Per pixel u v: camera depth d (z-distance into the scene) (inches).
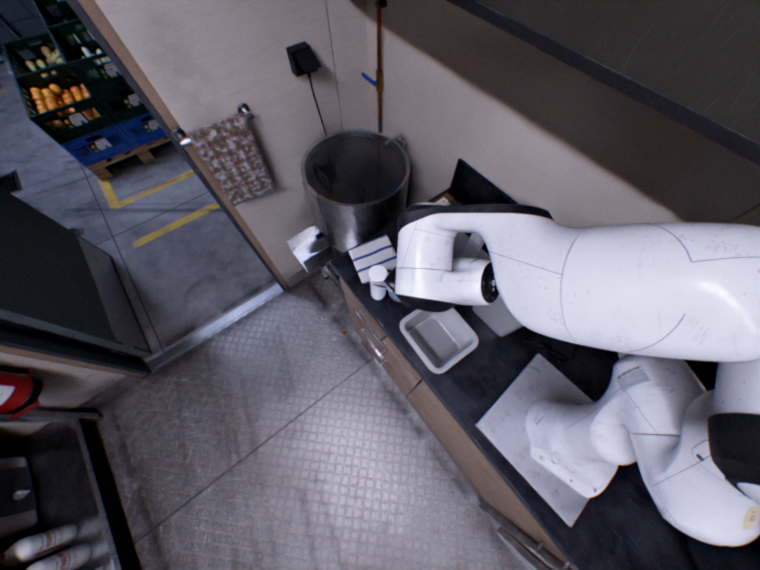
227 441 60.35
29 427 54.71
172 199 89.92
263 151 43.98
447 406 29.93
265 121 40.88
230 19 30.73
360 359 68.47
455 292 17.53
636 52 11.17
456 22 29.68
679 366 16.72
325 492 56.66
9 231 51.70
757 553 20.18
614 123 23.83
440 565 52.04
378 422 62.42
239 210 49.00
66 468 51.87
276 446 60.08
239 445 60.06
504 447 27.87
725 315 6.34
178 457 58.92
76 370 51.90
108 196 90.05
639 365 17.54
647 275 7.31
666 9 10.00
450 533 54.10
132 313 71.23
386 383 66.10
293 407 63.51
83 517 48.78
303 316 73.13
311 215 61.37
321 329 71.66
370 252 37.85
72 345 51.37
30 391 42.59
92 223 85.26
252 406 63.47
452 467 58.88
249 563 51.76
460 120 36.29
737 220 21.19
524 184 34.04
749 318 6.16
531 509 26.12
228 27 31.10
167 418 62.13
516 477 27.19
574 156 27.79
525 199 35.12
